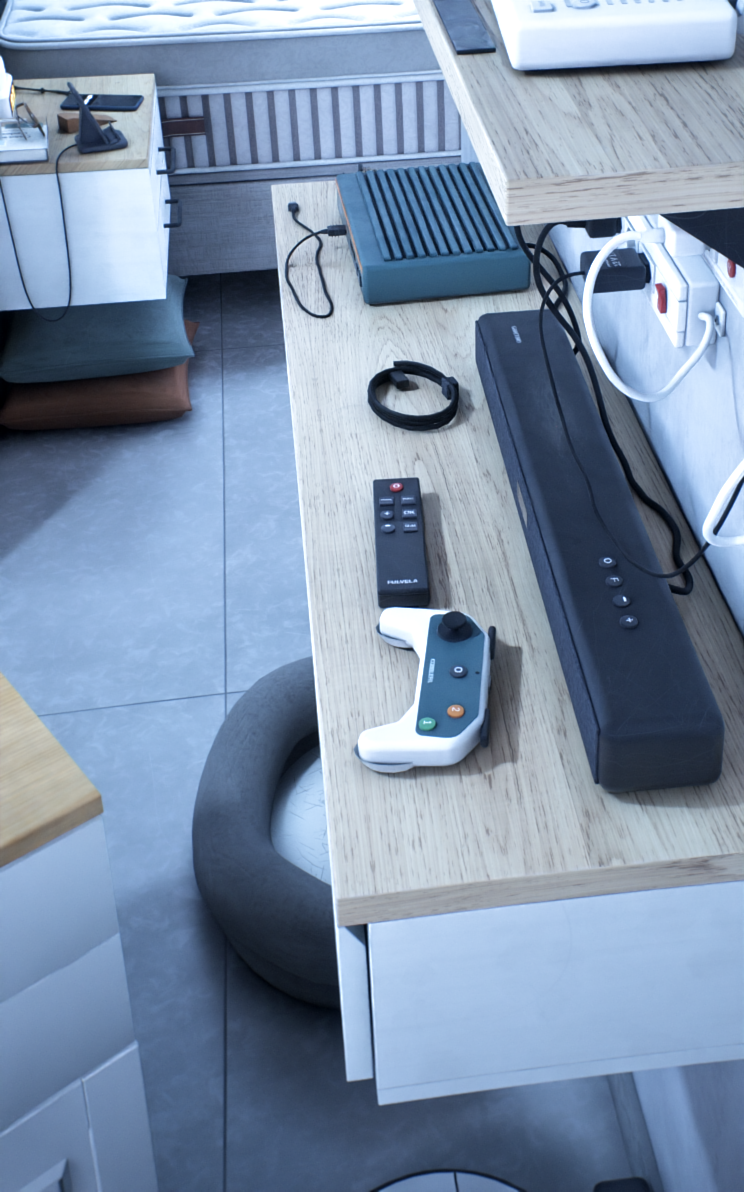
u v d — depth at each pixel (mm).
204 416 3275
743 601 1172
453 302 1693
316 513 1340
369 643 1184
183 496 3009
